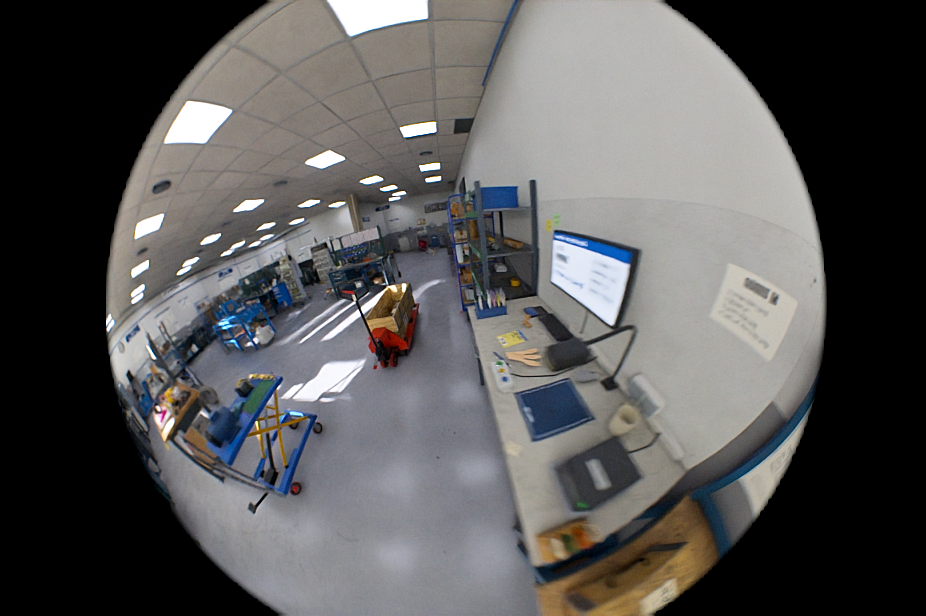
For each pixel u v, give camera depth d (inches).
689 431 8.82
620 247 17.50
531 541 8.22
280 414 42.83
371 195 242.40
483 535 23.13
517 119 37.58
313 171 88.87
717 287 7.49
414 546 20.32
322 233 257.81
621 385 21.45
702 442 6.51
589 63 9.65
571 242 27.74
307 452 40.07
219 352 96.85
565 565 10.34
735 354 5.30
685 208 9.24
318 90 25.53
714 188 5.46
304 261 273.34
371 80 31.87
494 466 40.19
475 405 60.68
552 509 10.79
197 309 100.52
